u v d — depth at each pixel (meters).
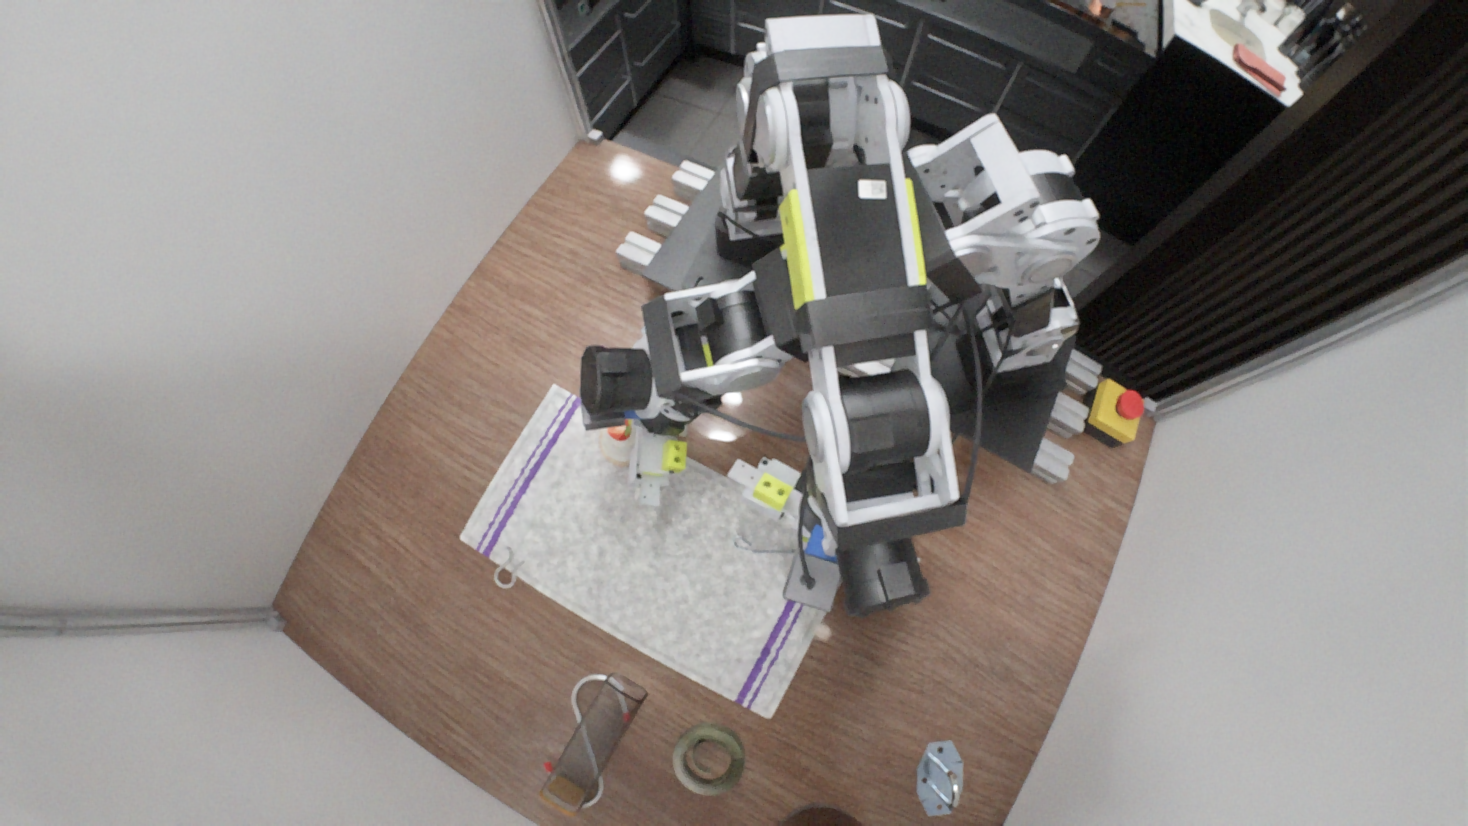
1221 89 1.124
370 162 0.491
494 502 0.668
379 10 0.394
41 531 0.284
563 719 0.610
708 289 0.418
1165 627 0.517
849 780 0.601
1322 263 0.591
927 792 0.596
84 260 0.261
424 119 0.525
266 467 0.540
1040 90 1.463
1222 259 0.846
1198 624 0.471
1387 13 0.392
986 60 1.428
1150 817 0.393
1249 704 0.361
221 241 0.376
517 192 0.750
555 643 0.633
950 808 0.553
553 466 0.682
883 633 0.646
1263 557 0.425
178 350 0.378
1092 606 0.657
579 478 0.679
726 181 0.550
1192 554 0.530
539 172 0.771
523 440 0.689
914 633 0.647
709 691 0.625
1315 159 0.612
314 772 0.427
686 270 0.707
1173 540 0.574
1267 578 0.408
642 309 0.421
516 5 0.540
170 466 0.410
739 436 0.702
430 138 0.549
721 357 0.411
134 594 0.402
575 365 0.720
